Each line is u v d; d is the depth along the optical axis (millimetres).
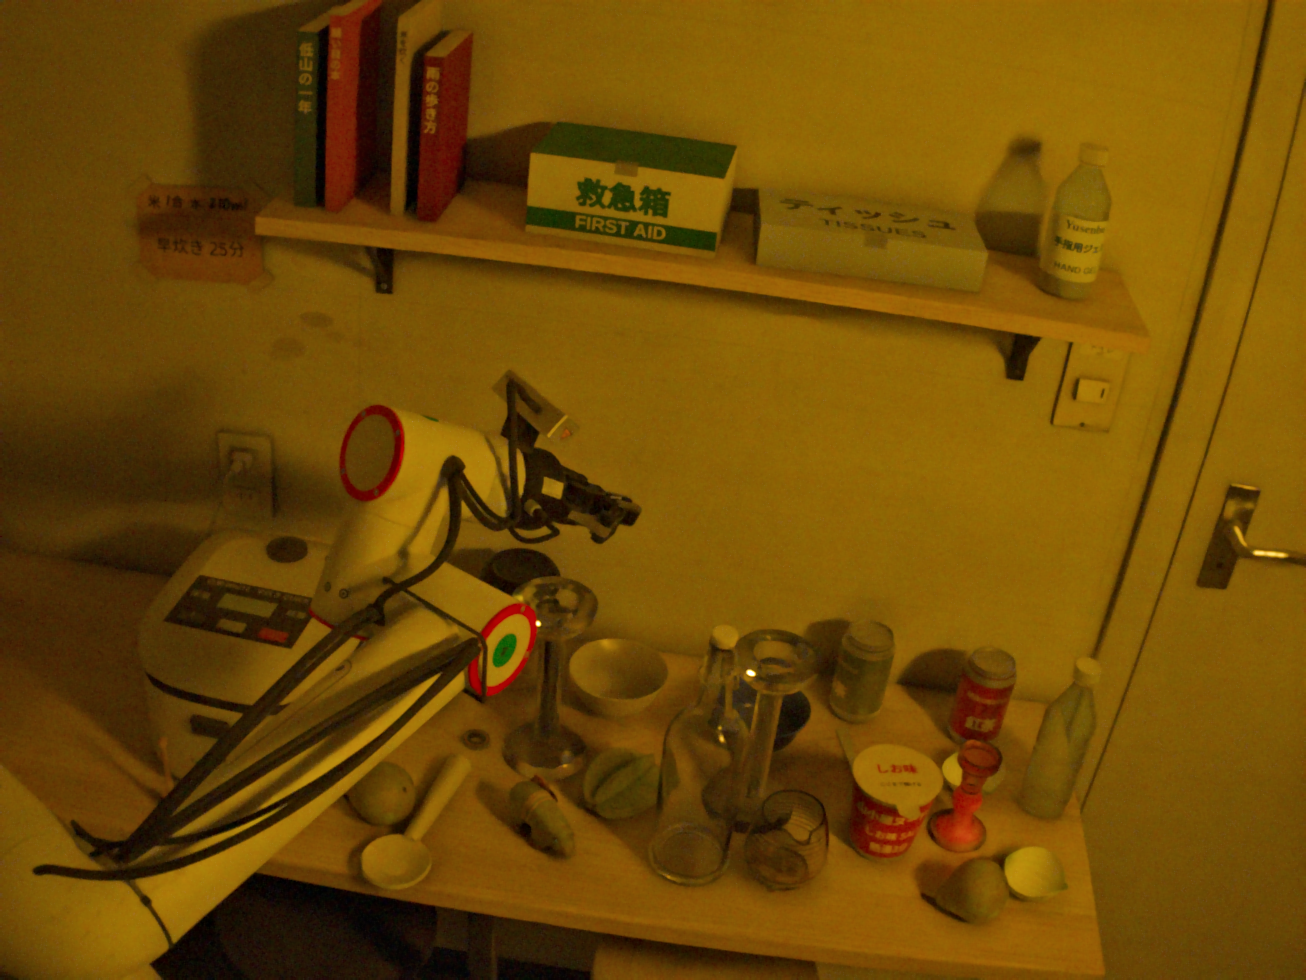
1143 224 1472
